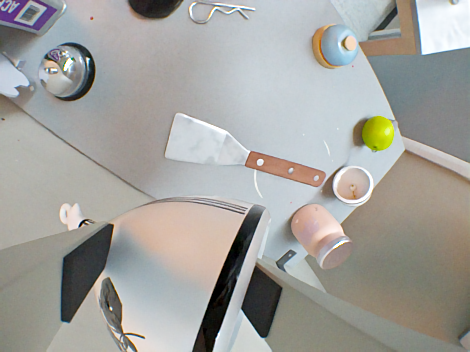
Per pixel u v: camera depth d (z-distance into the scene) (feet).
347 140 1.196
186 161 0.992
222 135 0.986
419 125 1.881
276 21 0.798
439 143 1.587
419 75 2.144
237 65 0.861
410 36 0.928
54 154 0.705
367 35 3.639
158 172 1.000
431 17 0.798
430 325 0.923
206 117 0.938
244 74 0.887
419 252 1.313
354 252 1.821
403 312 1.146
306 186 1.275
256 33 0.809
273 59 0.882
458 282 0.928
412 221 1.504
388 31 3.110
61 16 0.552
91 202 0.705
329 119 1.098
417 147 1.755
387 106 1.157
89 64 0.669
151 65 0.772
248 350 0.640
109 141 0.867
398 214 1.654
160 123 0.897
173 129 0.902
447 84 1.712
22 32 0.511
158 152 0.955
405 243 1.458
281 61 0.894
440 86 1.795
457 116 1.491
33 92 0.652
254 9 0.744
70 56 0.570
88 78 0.692
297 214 1.315
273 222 1.345
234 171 1.102
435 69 1.936
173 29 0.725
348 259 1.829
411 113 2.041
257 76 0.904
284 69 0.915
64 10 0.539
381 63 2.935
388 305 1.276
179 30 0.733
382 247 1.618
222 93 0.905
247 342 0.676
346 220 2.106
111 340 0.373
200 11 0.713
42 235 0.439
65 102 0.726
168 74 0.809
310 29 0.843
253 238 0.170
